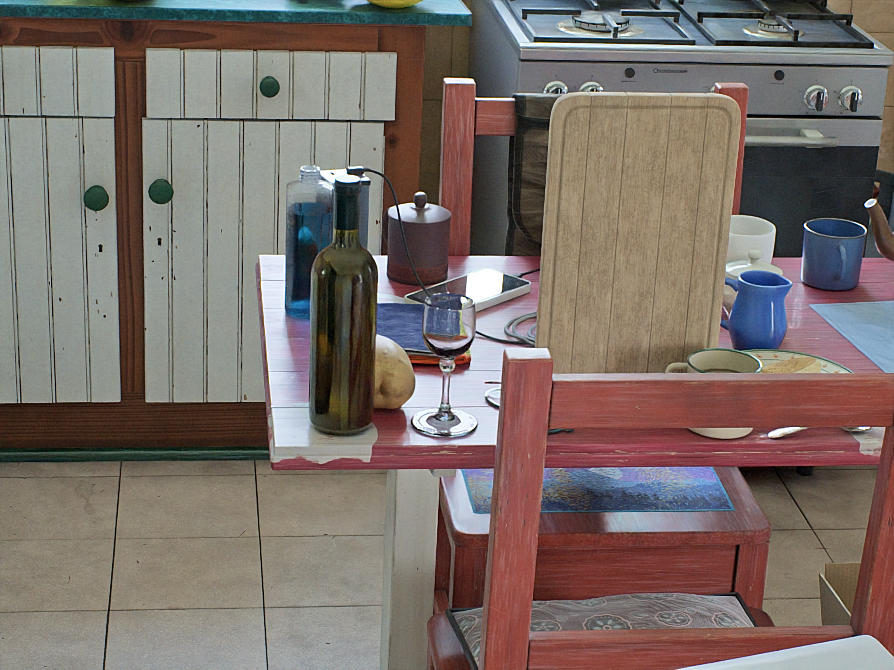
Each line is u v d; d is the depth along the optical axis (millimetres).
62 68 3562
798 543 3669
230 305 3767
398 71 3658
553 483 2818
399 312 2560
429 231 2688
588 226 2271
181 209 3686
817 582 3530
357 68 3626
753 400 1883
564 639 1988
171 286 3741
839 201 3663
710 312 2335
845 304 2721
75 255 3695
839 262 2752
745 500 2797
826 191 3653
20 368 3765
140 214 3702
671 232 2288
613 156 2244
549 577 2716
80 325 3747
